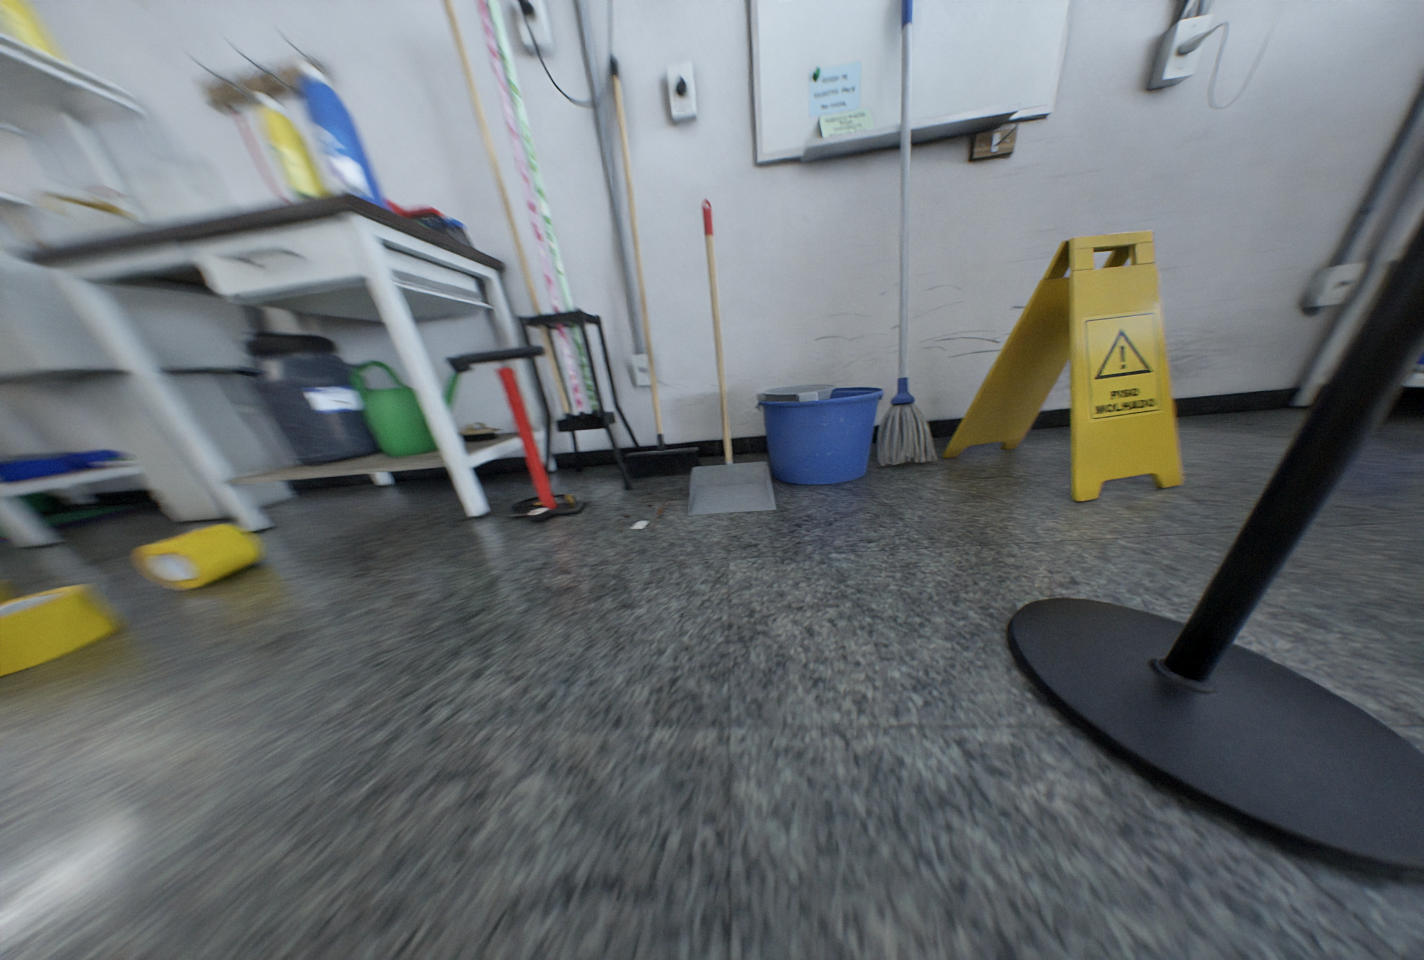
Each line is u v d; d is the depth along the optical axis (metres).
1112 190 0.967
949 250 1.047
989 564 0.539
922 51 0.873
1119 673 0.328
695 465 1.128
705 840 0.262
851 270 1.084
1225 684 0.307
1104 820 0.249
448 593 0.624
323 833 0.293
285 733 0.388
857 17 0.858
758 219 1.048
